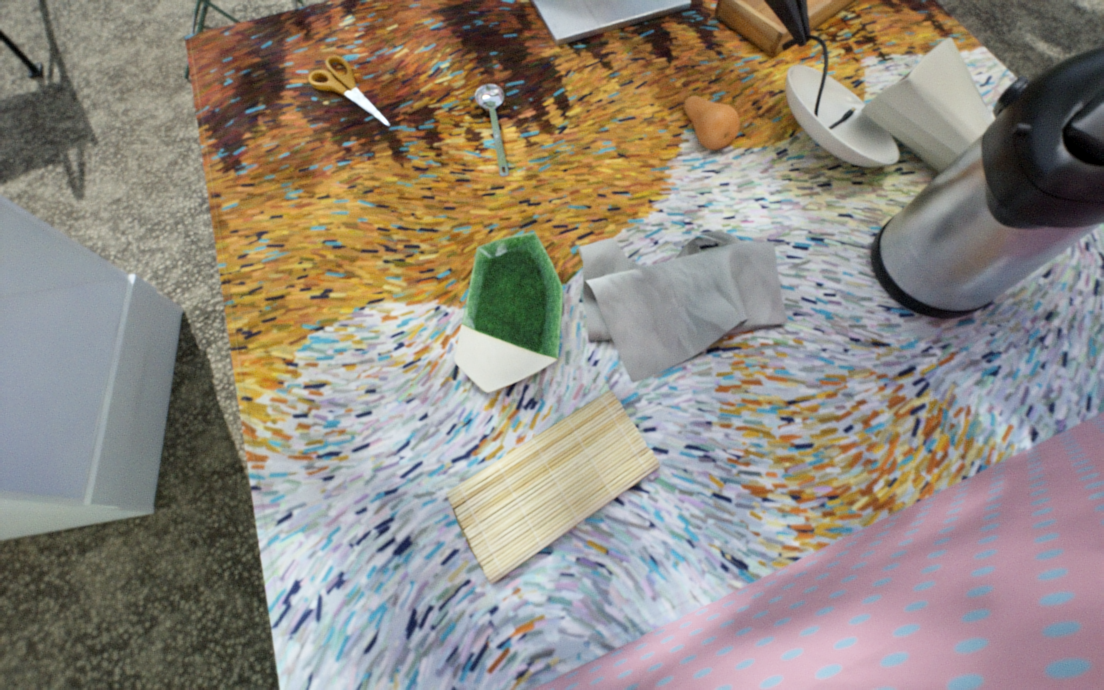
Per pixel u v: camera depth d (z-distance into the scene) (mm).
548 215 792
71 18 2087
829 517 616
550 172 826
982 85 906
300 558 597
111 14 2097
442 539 605
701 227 784
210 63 924
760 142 852
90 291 1340
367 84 904
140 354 1344
